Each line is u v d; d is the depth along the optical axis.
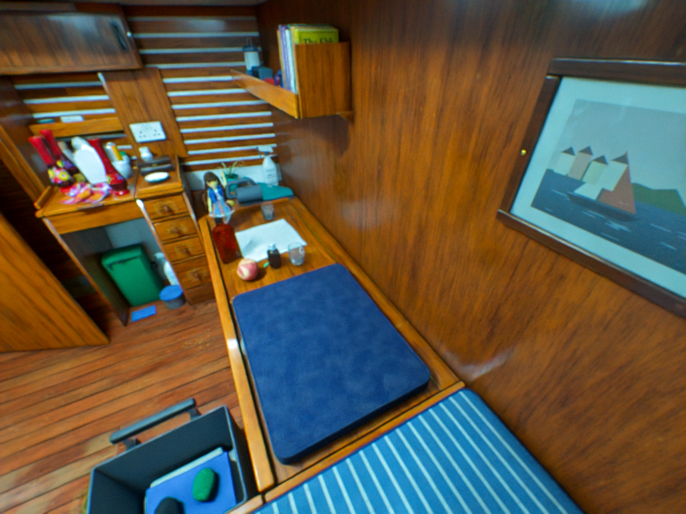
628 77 0.329
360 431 0.722
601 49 0.358
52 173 1.321
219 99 1.674
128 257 1.644
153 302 1.861
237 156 1.884
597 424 0.504
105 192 1.325
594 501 0.555
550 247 0.467
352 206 1.135
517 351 0.615
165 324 1.715
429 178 0.699
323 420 0.698
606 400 0.478
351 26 0.798
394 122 0.755
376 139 0.851
